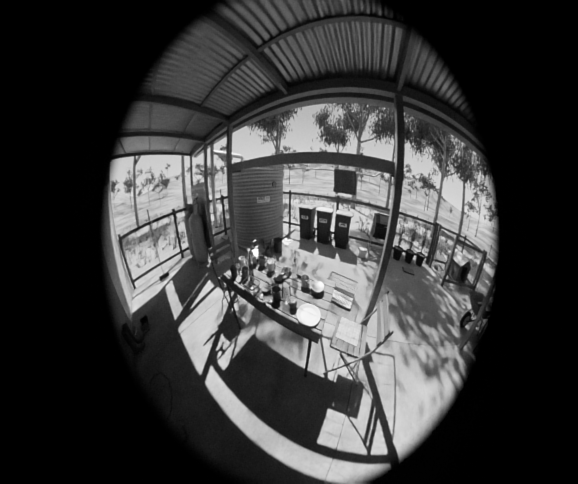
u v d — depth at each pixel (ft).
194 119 3.789
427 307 4.997
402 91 1.732
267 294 3.648
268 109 4.233
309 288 3.967
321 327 2.791
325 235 12.674
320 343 4.663
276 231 12.642
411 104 1.970
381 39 0.859
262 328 5.130
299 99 3.621
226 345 4.068
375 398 2.421
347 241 12.807
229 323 5.005
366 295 6.907
